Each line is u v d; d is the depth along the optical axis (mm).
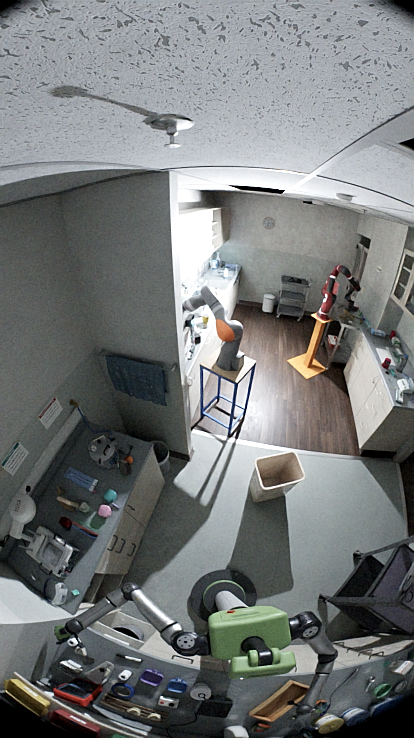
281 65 76
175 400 1729
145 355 1523
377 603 515
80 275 1264
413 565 548
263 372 3387
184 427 1927
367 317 3034
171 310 1254
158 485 1811
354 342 3468
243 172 850
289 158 448
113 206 956
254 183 1396
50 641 298
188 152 467
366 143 191
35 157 247
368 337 2562
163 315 1289
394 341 2419
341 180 593
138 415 2028
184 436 2023
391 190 455
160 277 1148
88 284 1291
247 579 1289
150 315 1313
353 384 2756
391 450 2051
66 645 343
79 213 1009
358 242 3584
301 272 4356
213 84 123
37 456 1129
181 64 85
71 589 674
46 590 617
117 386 1733
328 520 1671
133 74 92
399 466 1975
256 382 3223
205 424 2671
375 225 2655
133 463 1398
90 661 296
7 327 873
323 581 1189
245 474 2160
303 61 62
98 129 216
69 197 955
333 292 2654
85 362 1552
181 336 1421
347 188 740
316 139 254
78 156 339
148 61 75
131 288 1233
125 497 1203
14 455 943
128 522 1268
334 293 2638
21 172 301
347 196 996
